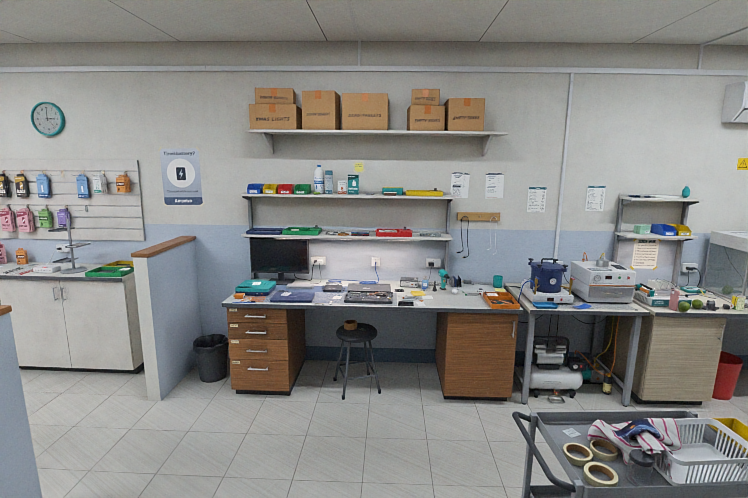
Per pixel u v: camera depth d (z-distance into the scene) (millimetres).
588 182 3482
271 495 2282
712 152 3402
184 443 2695
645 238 3375
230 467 2489
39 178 3568
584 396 3302
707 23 2770
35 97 3499
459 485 2372
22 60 3445
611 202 3507
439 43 3316
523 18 2758
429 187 3534
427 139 3460
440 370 3403
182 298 3484
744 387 3442
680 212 3503
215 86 3435
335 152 3505
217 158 3547
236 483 2364
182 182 3595
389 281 3664
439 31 3065
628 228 3544
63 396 3203
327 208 3597
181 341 3477
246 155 3534
